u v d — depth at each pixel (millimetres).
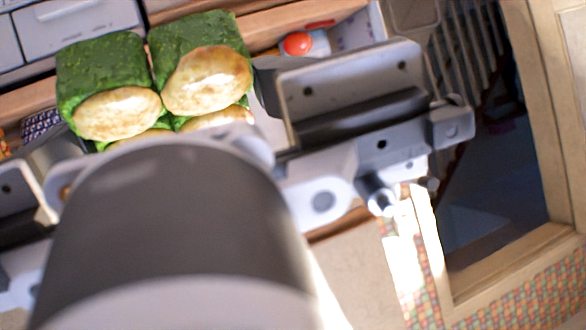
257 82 170
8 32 652
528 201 3349
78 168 92
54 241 71
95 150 175
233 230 64
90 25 692
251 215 71
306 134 115
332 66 116
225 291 52
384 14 2698
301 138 116
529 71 1821
